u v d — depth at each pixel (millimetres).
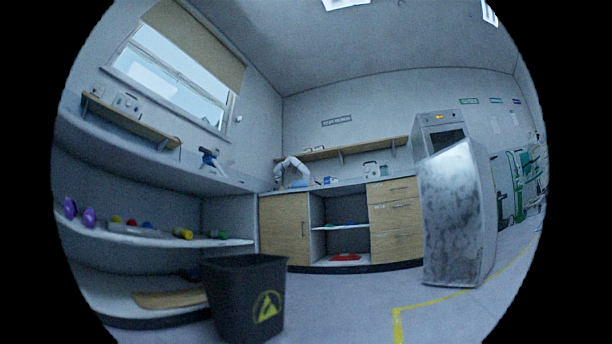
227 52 1752
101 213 524
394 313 617
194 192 1130
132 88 766
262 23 1671
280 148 2815
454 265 674
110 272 446
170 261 934
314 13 1566
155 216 922
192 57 1251
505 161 1286
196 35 1271
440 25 1275
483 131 1574
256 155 2193
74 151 288
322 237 2094
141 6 513
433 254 837
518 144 1107
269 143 2525
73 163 323
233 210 1182
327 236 2223
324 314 767
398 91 2305
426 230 939
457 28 1150
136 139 842
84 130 225
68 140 193
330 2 1392
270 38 1915
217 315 470
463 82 1819
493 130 1467
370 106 2439
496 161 1393
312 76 2658
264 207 2020
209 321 591
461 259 624
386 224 1465
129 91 748
